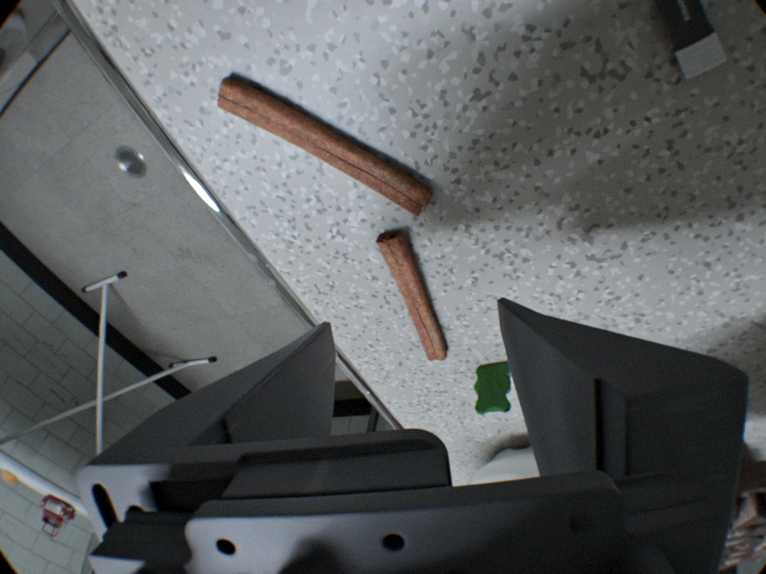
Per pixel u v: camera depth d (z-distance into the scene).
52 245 1.666
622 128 0.116
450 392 0.235
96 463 0.058
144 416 2.113
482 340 0.197
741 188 0.119
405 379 0.234
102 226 1.515
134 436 0.066
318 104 0.129
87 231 1.553
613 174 0.126
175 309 1.822
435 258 0.165
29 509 1.482
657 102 0.108
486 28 0.104
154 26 0.117
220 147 0.146
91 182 1.360
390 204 0.151
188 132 0.144
